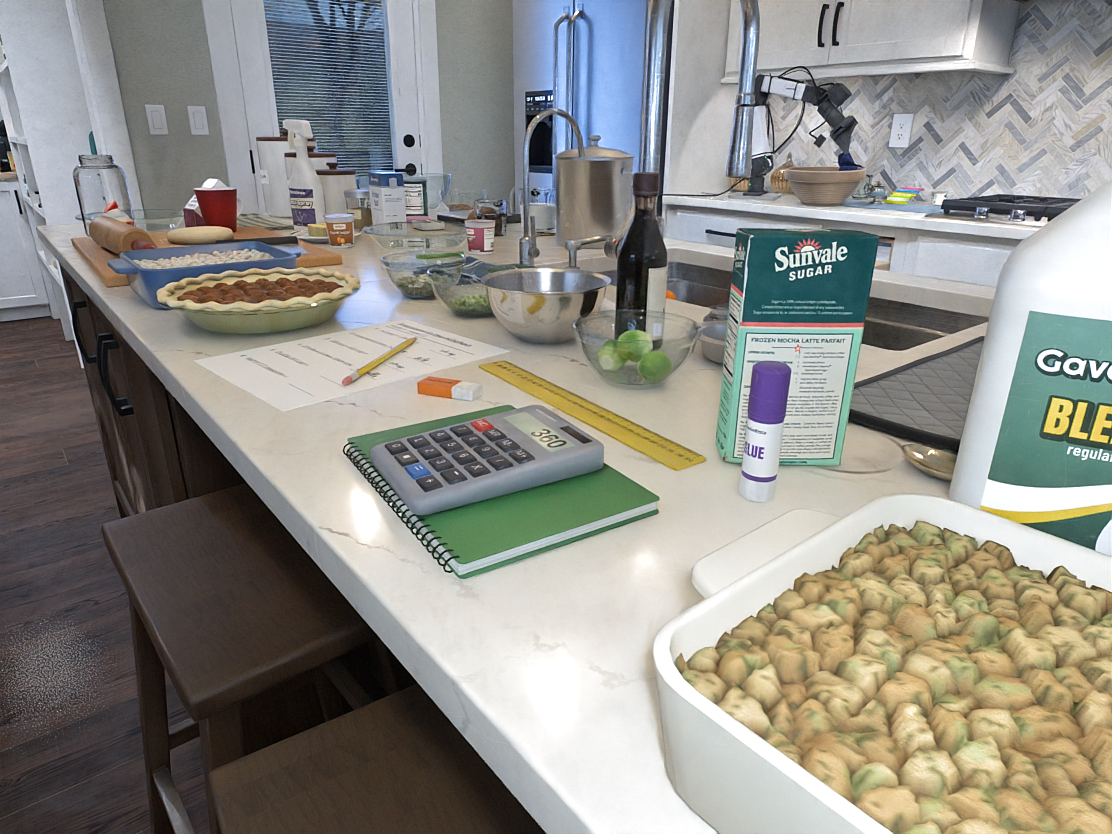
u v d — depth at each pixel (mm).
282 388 707
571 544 444
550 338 851
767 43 2877
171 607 852
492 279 900
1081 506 349
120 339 1254
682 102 2971
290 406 661
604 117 3087
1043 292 333
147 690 1062
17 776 1362
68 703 1536
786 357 515
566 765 288
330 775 619
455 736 663
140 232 1263
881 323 1280
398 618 377
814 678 277
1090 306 323
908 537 371
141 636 1026
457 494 454
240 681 722
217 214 1621
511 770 306
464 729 337
